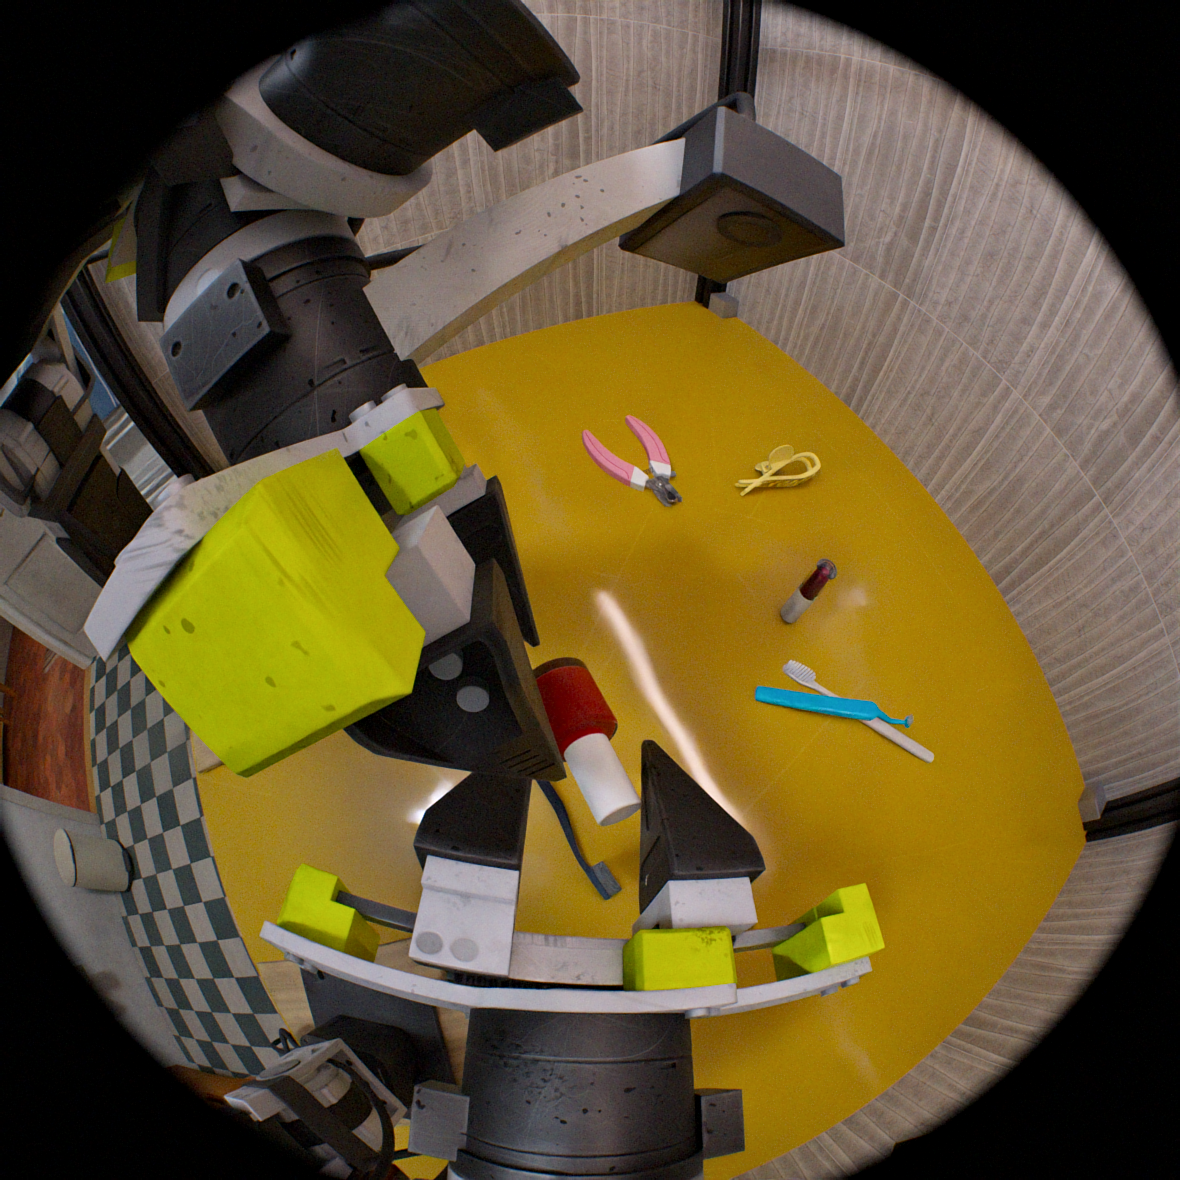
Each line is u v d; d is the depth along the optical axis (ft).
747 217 0.257
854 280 1.285
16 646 3.909
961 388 1.108
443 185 1.110
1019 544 1.118
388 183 0.171
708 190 0.233
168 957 2.099
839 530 1.404
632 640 1.232
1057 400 0.706
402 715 0.243
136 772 3.263
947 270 0.850
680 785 0.413
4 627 3.736
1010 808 0.896
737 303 2.015
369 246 1.209
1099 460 0.619
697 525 1.407
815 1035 0.656
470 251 0.246
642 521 1.414
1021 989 0.420
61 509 0.301
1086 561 0.800
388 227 1.175
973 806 0.930
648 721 1.130
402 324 0.258
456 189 1.152
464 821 0.322
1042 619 1.079
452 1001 0.207
